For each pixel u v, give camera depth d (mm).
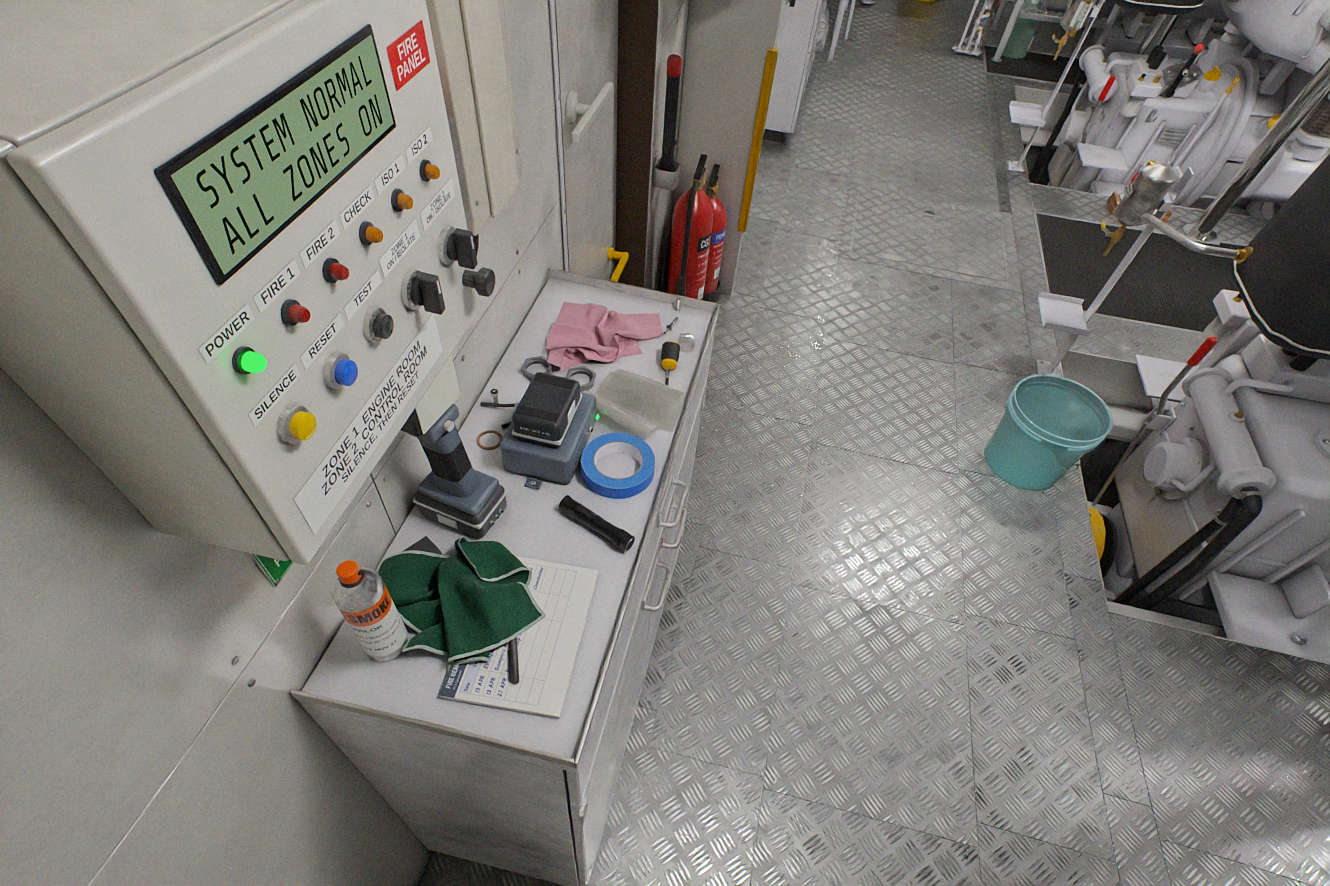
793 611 2050
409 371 690
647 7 1834
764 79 2315
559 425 1042
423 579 969
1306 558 2241
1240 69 3850
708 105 2425
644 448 1143
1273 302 1952
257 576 747
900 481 2408
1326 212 1860
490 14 853
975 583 2171
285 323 501
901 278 3177
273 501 533
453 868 1572
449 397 898
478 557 993
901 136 4066
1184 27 5406
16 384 475
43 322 416
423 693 887
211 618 696
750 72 2320
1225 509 2176
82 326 411
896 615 2074
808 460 2430
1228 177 3879
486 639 915
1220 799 1833
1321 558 2255
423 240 662
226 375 459
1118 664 2043
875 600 2100
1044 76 4770
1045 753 1857
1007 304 3119
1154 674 2034
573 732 872
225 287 443
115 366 434
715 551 2158
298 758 919
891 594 2118
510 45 1054
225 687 742
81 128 350
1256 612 2283
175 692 675
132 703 630
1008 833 1725
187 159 396
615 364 1302
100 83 377
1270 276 1988
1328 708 2024
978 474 2461
